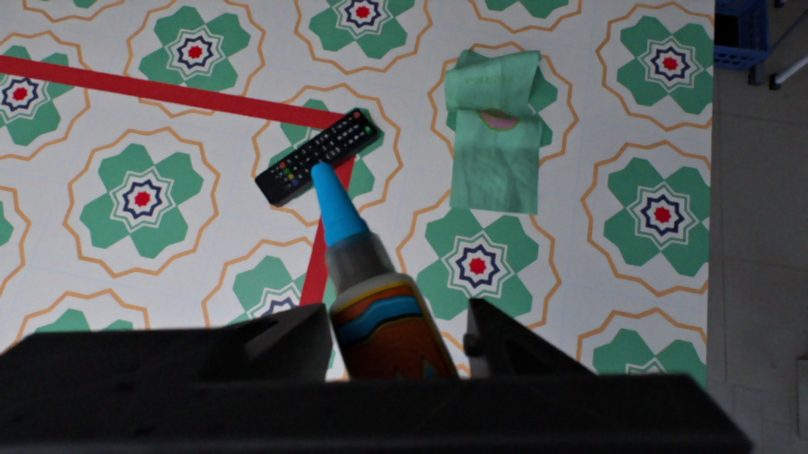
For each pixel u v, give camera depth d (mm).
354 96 443
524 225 408
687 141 427
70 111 443
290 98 444
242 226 411
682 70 447
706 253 400
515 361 75
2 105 445
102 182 423
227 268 401
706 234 404
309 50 457
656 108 437
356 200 416
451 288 394
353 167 424
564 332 384
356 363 75
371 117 437
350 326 77
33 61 457
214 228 411
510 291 393
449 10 468
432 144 429
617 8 466
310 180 402
